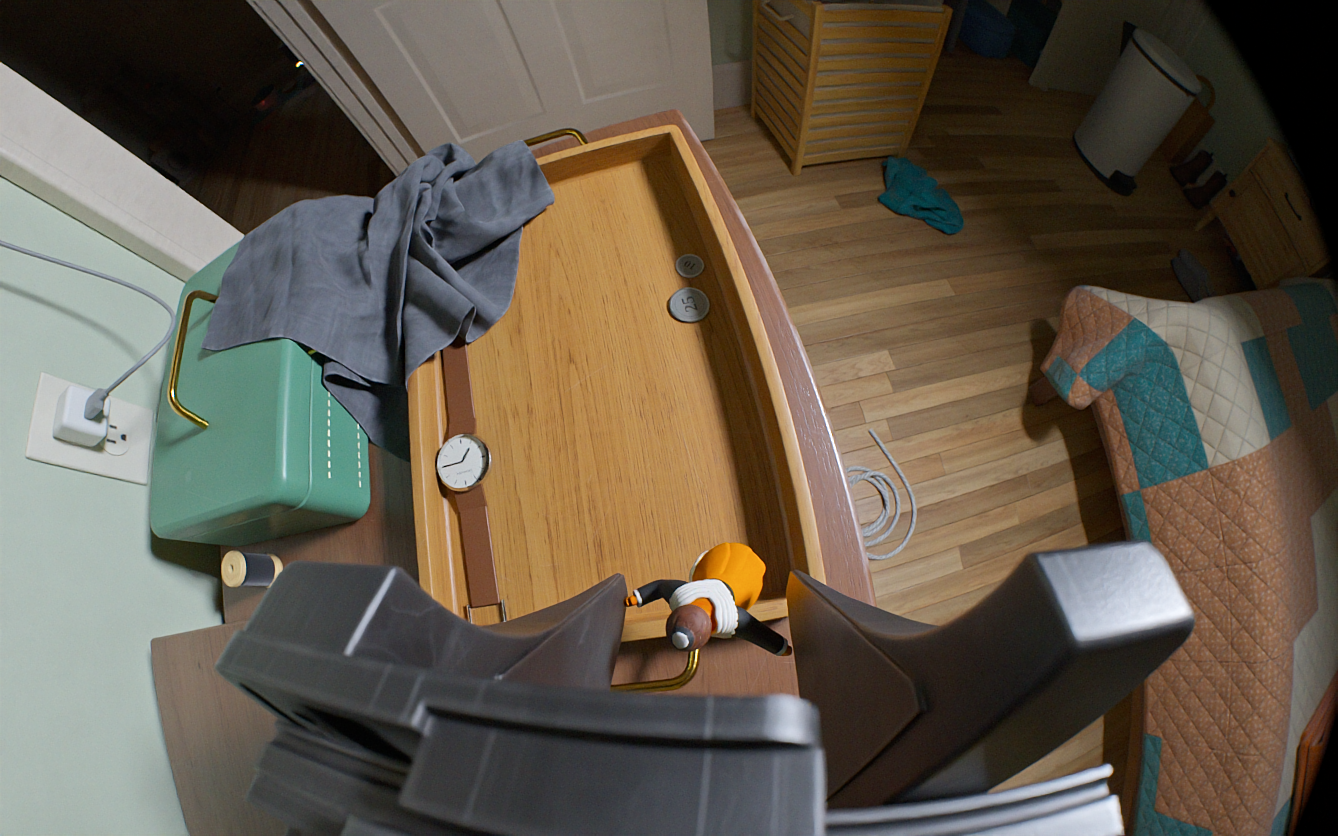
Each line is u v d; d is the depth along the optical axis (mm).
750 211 1122
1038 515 746
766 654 219
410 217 278
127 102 1809
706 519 236
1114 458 515
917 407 906
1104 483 663
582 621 105
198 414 271
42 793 166
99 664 245
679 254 264
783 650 117
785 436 207
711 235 246
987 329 849
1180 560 334
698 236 262
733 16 861
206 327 288
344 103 989
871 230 995
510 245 300
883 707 55
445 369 300
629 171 286
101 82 1462
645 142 266
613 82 995
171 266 355
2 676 169
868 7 523
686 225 266
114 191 278
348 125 1839
